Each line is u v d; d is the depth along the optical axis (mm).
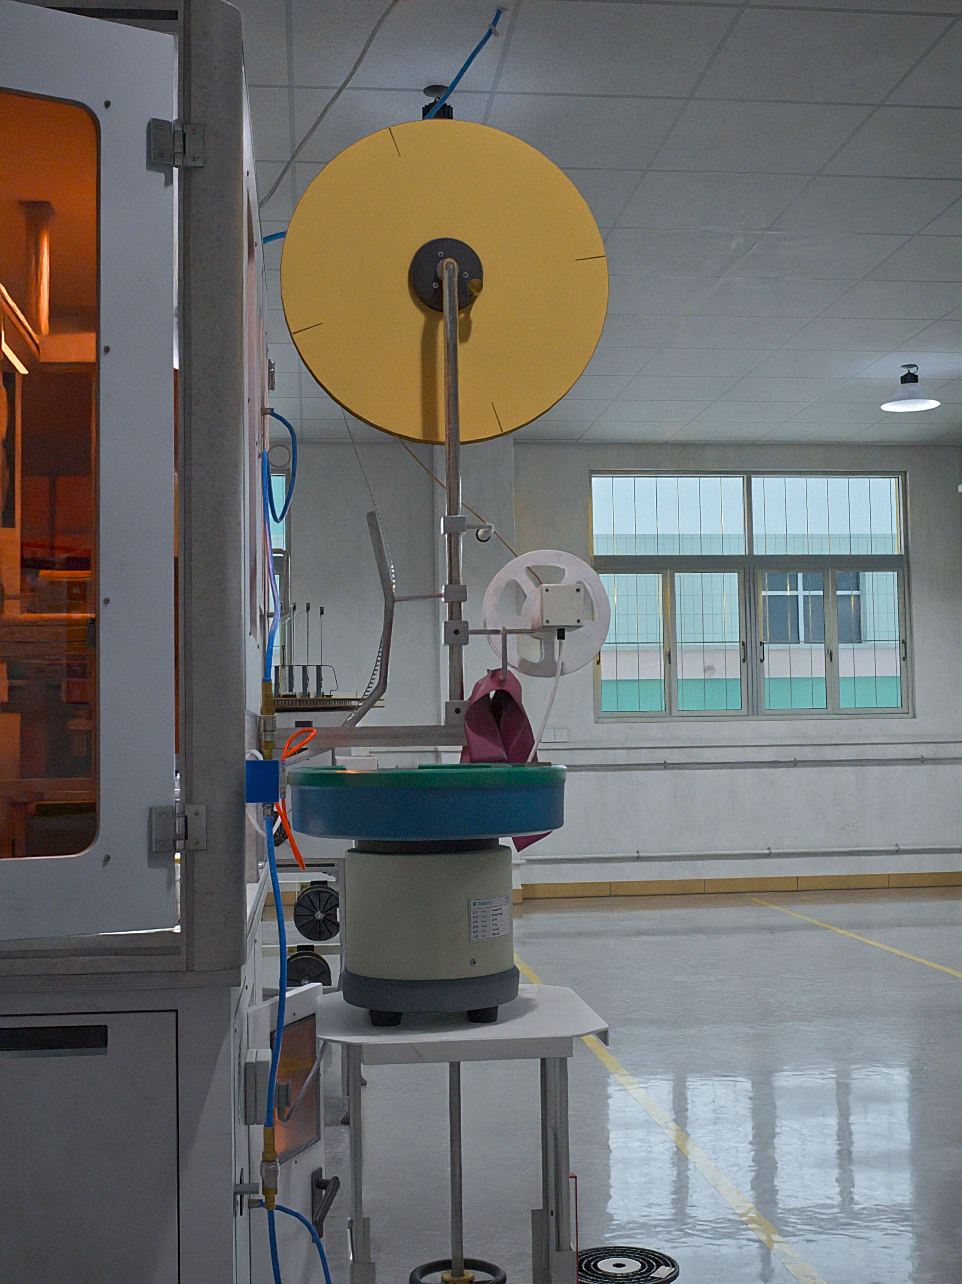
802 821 10377
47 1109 1741
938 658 10551
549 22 4191
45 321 1670
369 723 10103
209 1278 1751
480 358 2315
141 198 1720
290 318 2288
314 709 4461
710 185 5476
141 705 1685
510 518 9984
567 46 4341
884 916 8861
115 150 1707
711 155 5188
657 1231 3348
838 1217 3419
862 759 10410
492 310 2321
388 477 10217
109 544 1678
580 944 7921
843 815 10410
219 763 1715
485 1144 4087
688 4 4096
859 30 4261
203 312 1739
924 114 4857
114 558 1680
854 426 9916
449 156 2329
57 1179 1738
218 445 1737
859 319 7309
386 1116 4405
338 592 10134
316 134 4953
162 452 1715
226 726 1723
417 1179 3773
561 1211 1884
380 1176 3804
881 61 4463
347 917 1877
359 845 1886
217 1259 1753
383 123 4873
